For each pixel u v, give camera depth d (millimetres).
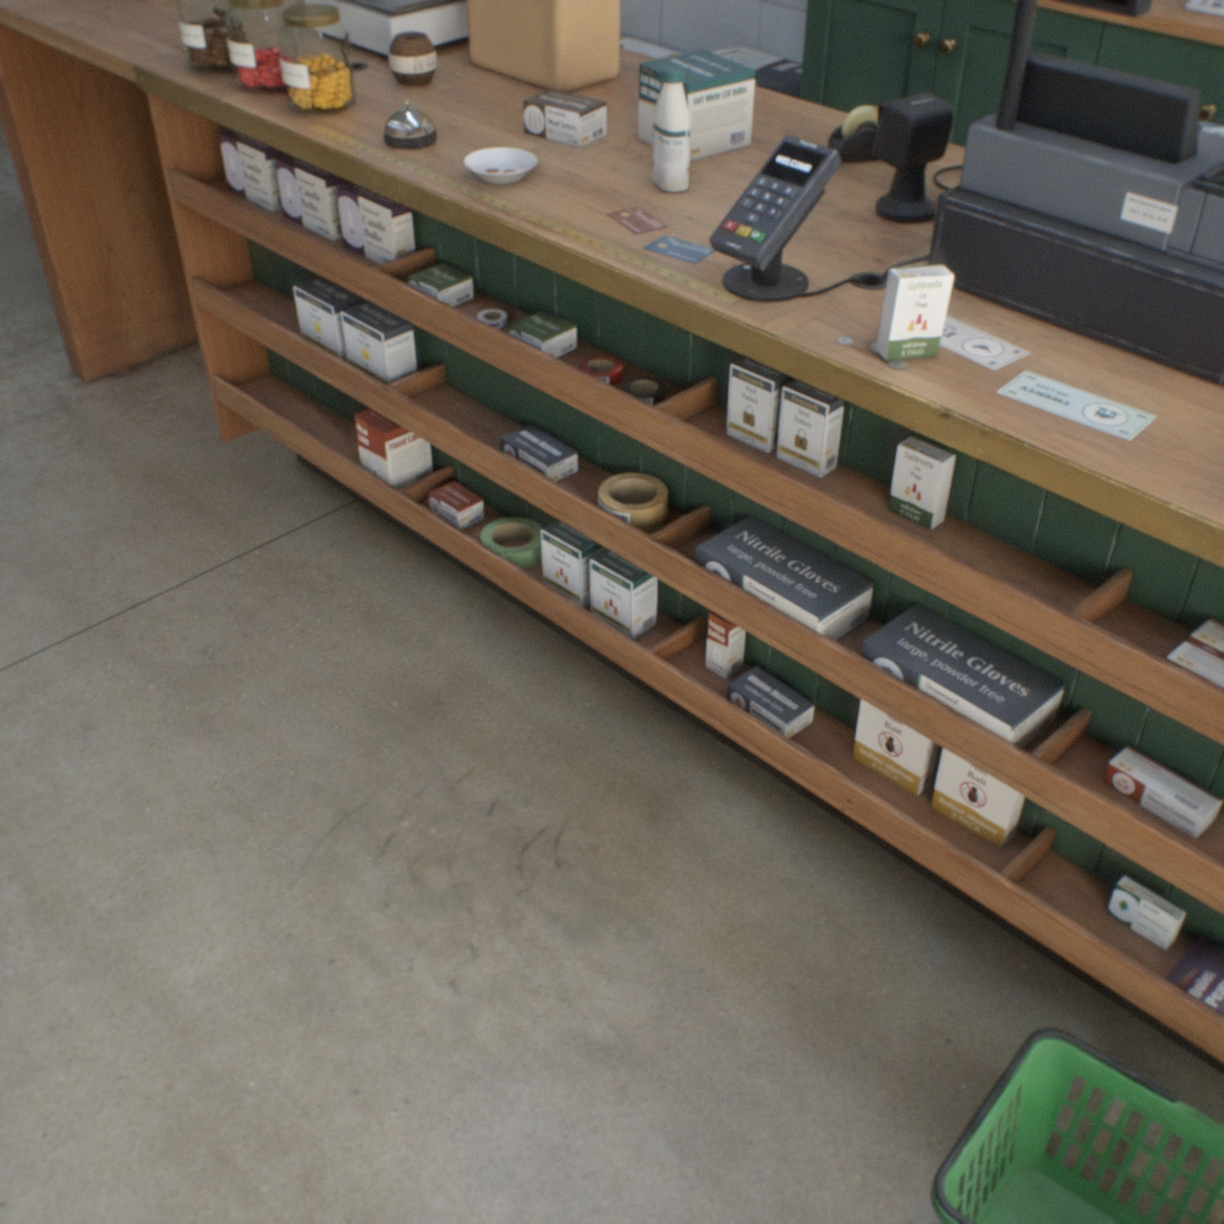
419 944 2040
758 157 2075
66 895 2116
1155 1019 1910
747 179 2003
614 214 1897
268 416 2740
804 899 2106
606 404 1922
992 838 1872
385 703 2466
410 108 2105
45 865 2164
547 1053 1892
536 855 2178
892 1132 1796
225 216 2496
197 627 2641
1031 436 1423
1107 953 1681
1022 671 1729
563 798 2277
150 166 3278
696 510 2065
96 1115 1819
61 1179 1748
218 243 2724
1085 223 1568
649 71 2057
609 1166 1760
